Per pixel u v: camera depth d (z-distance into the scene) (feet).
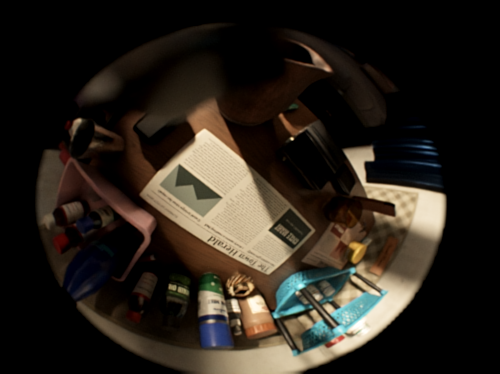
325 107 2.383
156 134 0.588
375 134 2.313
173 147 0.687
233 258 0.925
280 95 0.374
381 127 1.678
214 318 0.477
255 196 0.850
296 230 0.985
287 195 0.911
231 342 0.337
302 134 0.696
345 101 1.795
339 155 0.787
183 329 0.512
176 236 0.799
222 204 0.814
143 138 0.582
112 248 0.472
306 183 0.851
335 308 1.027
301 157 0.725
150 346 0.213
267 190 0.859
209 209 0.802
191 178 0.741
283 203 0.906
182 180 0.732
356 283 1.098
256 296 0.925
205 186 0.769
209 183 0.770
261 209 0.878
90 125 0.310
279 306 0.897
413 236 0.722
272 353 0.488
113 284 0.492
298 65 0.192
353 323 0.315
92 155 0.372
